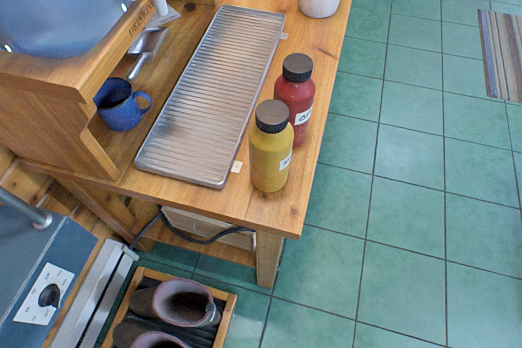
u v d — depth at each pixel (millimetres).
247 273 1240
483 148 1525
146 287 1181
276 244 723
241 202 605
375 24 1997
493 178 1444
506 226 1329
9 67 392
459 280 1222
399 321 1152
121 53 439
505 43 1895
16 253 623
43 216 636
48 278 650
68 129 484
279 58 802
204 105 720
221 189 619
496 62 1814
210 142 669
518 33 1942
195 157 630
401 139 1554
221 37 838
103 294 1081
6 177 673
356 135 1567
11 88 424
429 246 1289
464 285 1212
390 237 1308
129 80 729
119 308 1131
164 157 651
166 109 693
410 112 1639
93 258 1058
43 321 665
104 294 1060
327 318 1159
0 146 642
